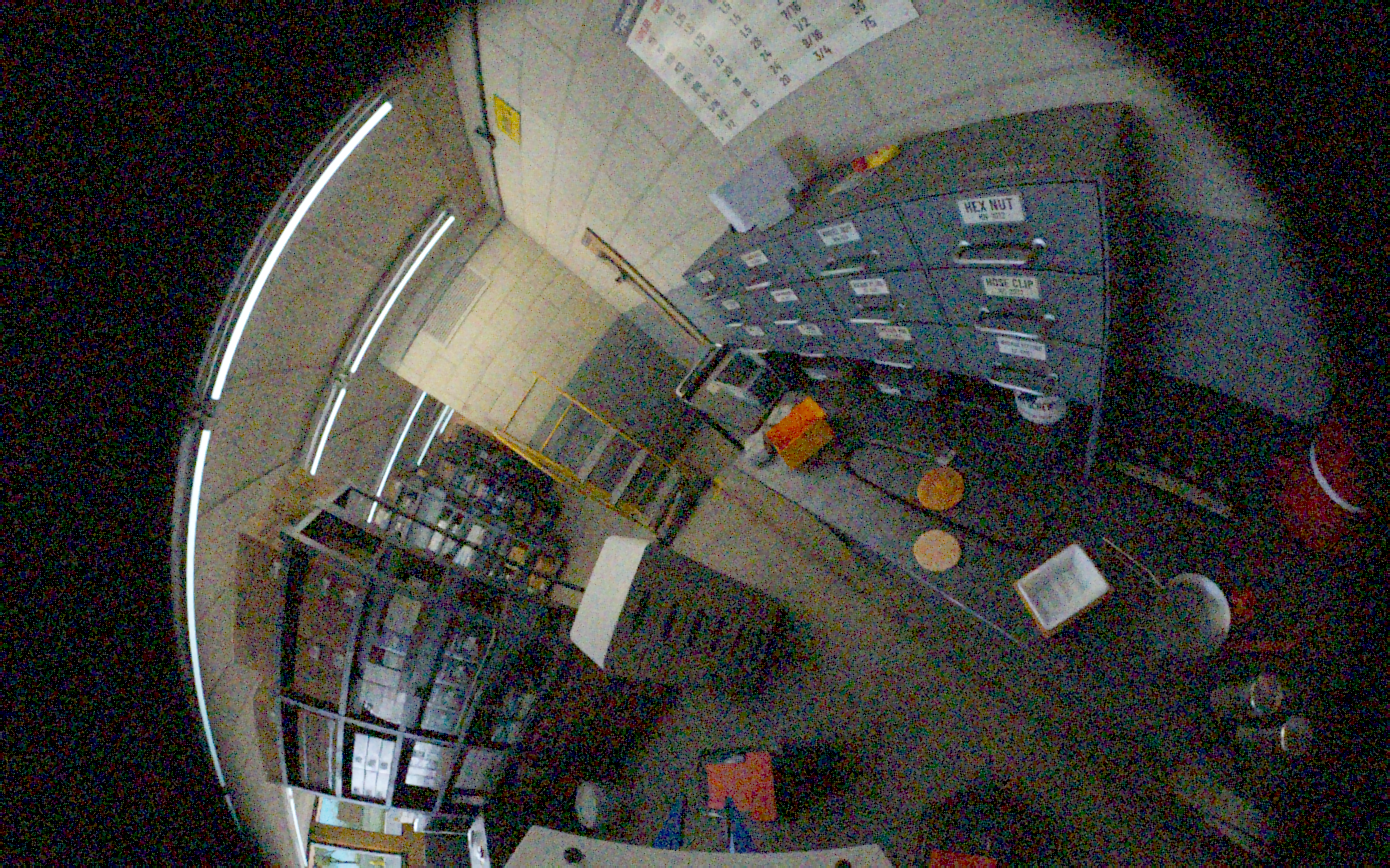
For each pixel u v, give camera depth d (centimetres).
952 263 31.9
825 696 149.0
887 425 78.7
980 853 56.4
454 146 78.5
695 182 75.4
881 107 34.7
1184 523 33.4
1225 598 24.4
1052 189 16.9
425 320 165.1
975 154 24.1
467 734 148.4
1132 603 35.7
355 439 182.7
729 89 41.6
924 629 136.1
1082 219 17.3
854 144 44.5
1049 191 17.3
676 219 97.7
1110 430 45.9
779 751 105.1
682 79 41.6
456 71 40.8
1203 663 25.6
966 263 27.5
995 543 52.4
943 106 29.3
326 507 84.1
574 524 445.9
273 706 62.9
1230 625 24.4
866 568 165.5
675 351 266.2
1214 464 31.5
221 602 56.1
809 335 68.9
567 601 360.1
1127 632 34.8
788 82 36.3
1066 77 15.3
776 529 212.6
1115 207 16.6
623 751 208.8
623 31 30.6
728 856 9.5
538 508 505.7
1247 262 15.4
